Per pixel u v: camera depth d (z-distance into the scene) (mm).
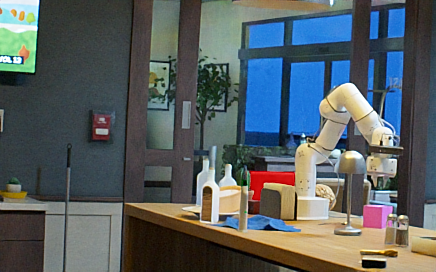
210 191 3829
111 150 6185
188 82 6598
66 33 6080
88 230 6095
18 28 5816
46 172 5994
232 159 10270
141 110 6262
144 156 6260
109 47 6202
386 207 3949
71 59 6089
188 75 6600
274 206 4080
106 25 6197
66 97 6067
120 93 6224
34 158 5963
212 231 3663
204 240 4573
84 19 6135
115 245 6161
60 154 6037
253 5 4371
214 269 4590
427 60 7241
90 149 6124
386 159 4027
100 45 6176
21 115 5937
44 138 5996
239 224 3596
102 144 6160
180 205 4484
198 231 3767
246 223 3590
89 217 6101
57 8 6059
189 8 6618
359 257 3075
